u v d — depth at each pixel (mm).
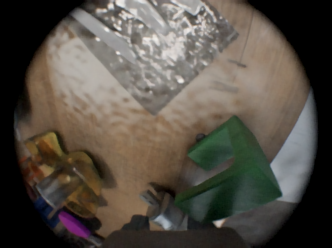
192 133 90
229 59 64
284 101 64
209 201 51
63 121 125
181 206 58
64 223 201
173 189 122
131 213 172
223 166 95
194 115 83
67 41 84
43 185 117
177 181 116
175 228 107
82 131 123
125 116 100
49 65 99
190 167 104
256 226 1421
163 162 110
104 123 109
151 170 119
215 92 74
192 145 94
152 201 112
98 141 122
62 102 114
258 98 68
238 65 64
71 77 98
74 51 86
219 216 54
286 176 170
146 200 114
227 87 70
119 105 97
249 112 73
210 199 50
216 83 71
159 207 110
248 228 1476
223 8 54
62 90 107
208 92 74
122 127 105
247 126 77
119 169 132
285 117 67
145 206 152
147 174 123
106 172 142
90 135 122
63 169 139
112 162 130
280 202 1158
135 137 106
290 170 164
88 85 96
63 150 151
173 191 124
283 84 61
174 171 111
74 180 141
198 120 84
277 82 61
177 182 116
